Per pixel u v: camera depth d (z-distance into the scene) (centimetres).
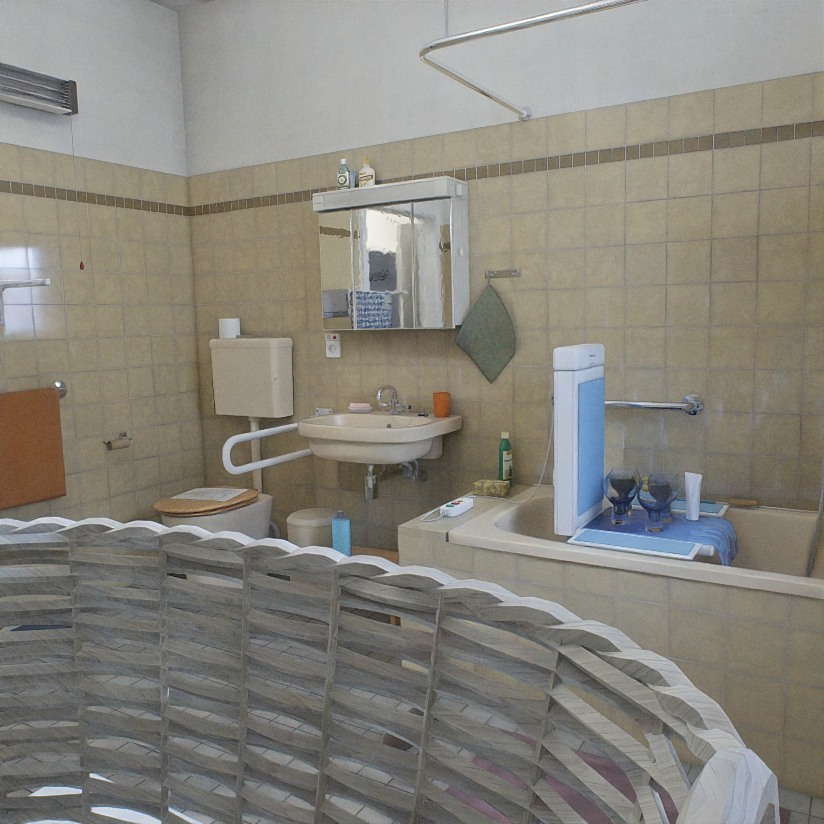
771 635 192.9
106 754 54.4
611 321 279.9
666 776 27.7
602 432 258.1
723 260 257.4
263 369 352.2
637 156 267.7
